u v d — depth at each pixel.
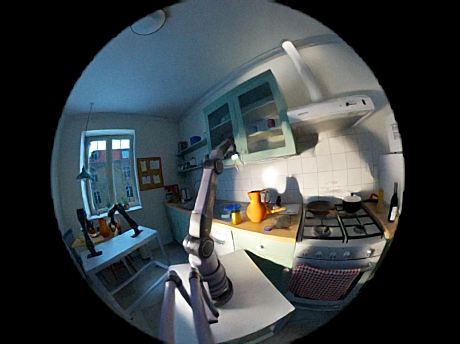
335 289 0.232
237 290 0.396
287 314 0.195
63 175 0.495
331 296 0.231
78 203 0.725
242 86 0.894
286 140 0.743
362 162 0.525
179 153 2.048
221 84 1.402
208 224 0.409
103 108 0.948
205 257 0.347
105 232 0.744
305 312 0.350
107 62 0.341
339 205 0.665
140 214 1.621
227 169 1.551
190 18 0.324
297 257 0.483
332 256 0.329
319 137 0.781
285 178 1.054
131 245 0.721
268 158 0.884
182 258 1.470
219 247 0.976
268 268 0.650
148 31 0.283
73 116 0.524
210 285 0.319
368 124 0.419
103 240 0.673
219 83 1.396
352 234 0.340
